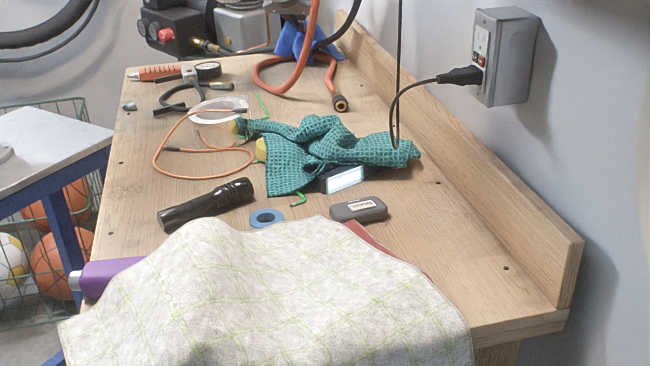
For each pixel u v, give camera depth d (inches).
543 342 29.79
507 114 30.00
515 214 27.59
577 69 23.86
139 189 35.58
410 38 42.09
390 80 43.14
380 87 45.86
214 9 65.60
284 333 24.22
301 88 48.82
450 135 33.75
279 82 50.22
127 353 23.05
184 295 23.11
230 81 50.90
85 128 47.38
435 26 37.38
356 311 24.52
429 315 24.64
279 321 24.77
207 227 26.70
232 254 26.31
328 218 32.08
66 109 81.34
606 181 23.10
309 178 35.14
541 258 25.86
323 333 23.75
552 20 25.05
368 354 23.77
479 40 27.14
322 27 70.88
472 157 31.29
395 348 23.95
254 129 39.69
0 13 73.71
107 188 35.83
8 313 72.54
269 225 30.33
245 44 63.95
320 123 36.90
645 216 9.36
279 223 30.53
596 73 22.75
